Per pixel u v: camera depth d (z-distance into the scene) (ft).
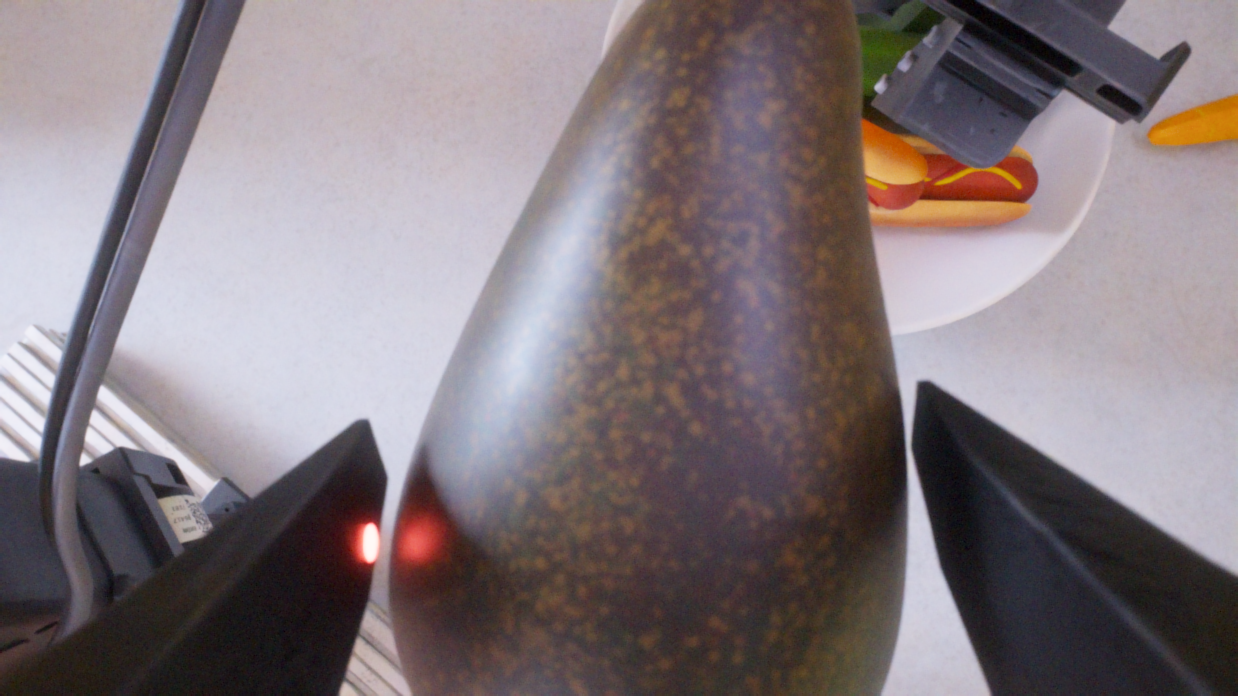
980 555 0.281
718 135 0.281
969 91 0.742
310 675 0.296
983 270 1.422
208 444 1.537
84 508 0.857
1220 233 1.507
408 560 0.334
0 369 1.522
